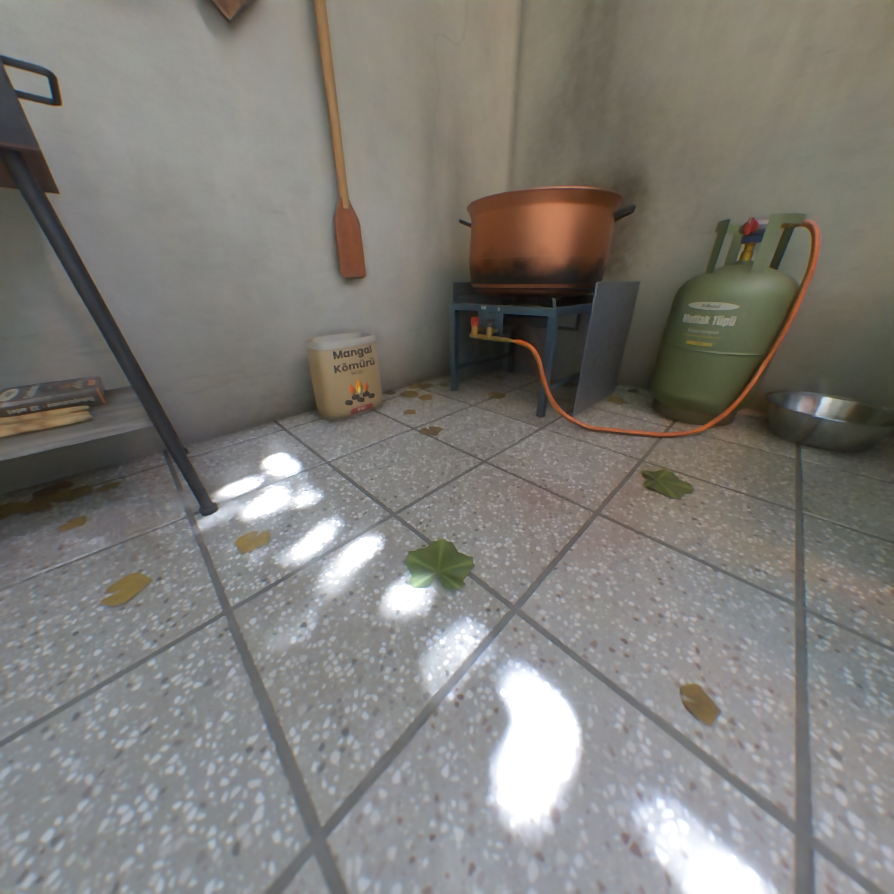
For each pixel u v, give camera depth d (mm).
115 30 642
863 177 867
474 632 432
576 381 1481
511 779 304
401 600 476
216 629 437
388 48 996
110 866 260
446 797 294
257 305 958
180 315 842
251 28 774
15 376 684
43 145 623
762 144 969
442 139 1222
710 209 1091
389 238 1192
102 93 653
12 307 655
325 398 1045
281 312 1010
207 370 920
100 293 733
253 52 789
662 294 1259
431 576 508
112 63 651
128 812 286
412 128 1127
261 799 293
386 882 252
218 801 292
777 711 351
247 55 784
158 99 707
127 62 663
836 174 895
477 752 322
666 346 1061
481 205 1004
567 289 1016
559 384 1139
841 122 864
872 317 928
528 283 1004
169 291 813
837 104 860
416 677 383
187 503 687
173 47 700
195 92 742
